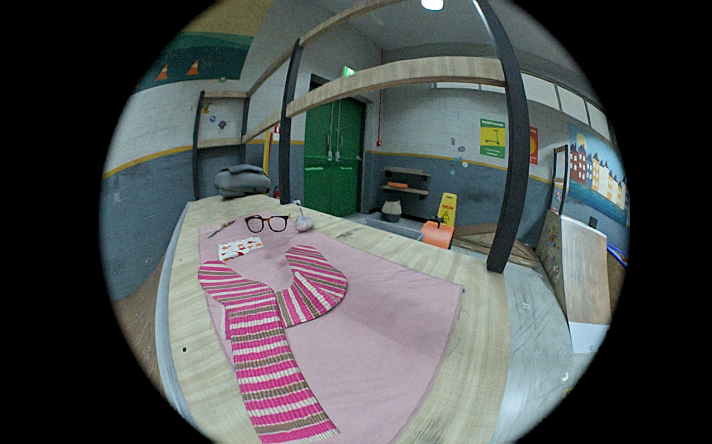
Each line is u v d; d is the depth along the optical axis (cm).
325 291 23.6
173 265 20.2
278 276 26.6
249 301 18.5
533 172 150.9
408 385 10.7
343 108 228.8
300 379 10.4
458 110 197.1
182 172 73.5
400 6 83.8
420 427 5.8
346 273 29.6
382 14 108.4
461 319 18.8
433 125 230.1
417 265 33.2
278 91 121.0
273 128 134.5
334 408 8.1
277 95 122.3
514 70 13.7
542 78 77.6
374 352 15.0
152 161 43.8
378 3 21.0
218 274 22.1
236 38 49.9
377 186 317.9
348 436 5.3
